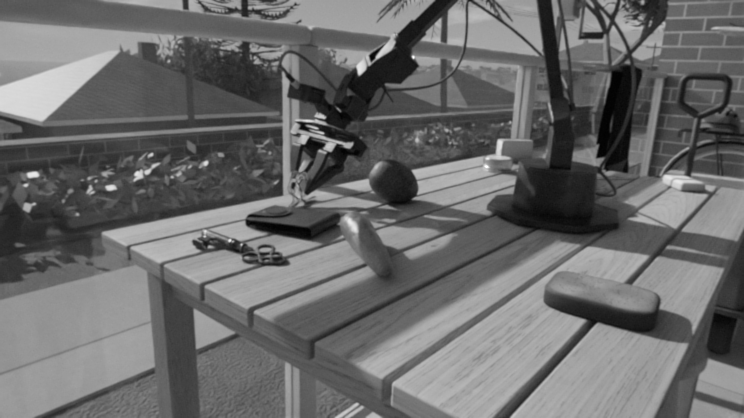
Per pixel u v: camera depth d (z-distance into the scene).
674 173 2.349
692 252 0.693
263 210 0.742
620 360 0.415
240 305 0.489
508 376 0.387
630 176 1.245
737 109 3.049
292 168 0.853
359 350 0.415
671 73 3.240
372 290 0.531
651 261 0.681
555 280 0.527
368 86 0.868
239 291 0.516
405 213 0.830
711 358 1.847
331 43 0.970
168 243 0.646
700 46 3.115
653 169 3.403
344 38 0.992
